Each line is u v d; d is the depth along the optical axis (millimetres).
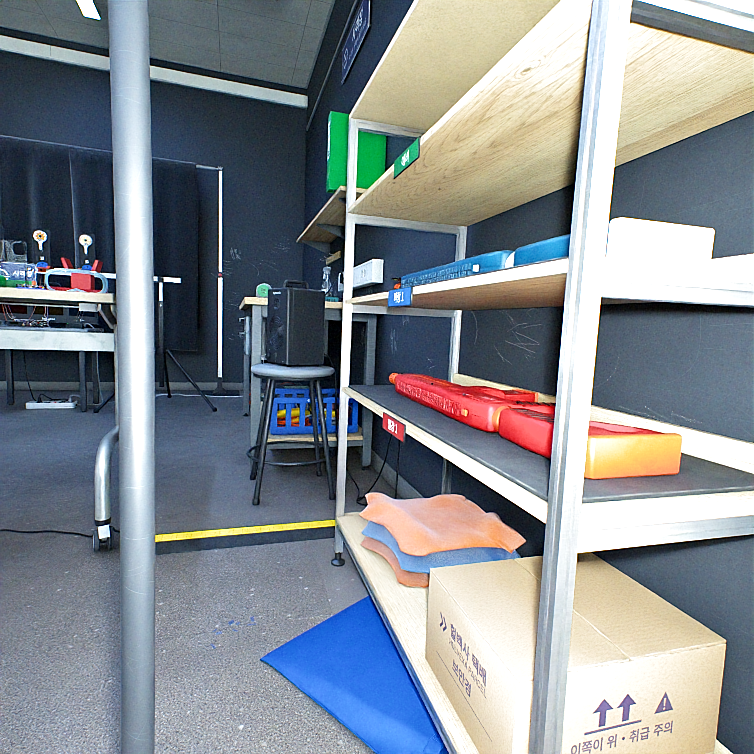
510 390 980
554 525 433
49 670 892
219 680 879
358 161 2050
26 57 3742
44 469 2013
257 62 3961
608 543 437
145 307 349
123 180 333
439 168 842
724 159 660
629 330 808
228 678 885
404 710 805
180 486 1870
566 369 417
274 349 1798
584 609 650
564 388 419
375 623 1039
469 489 1340
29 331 1463
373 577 989
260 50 3786
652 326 765
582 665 541
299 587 1192
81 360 3160
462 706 635
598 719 553
